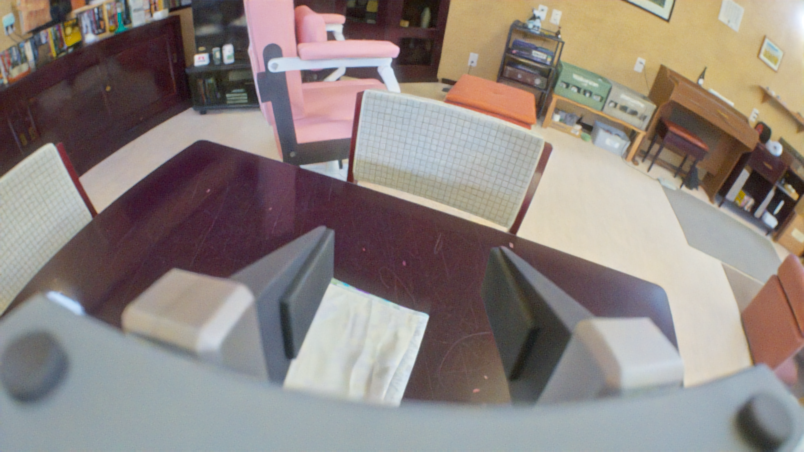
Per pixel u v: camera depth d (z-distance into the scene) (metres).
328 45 0.675
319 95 1.070
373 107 0.692
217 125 1.820
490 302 0.068
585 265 0.457
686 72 1.780
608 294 0.415
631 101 1.918
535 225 1.424
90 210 0.575
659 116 1.994
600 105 2.050
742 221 1.878
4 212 0.338
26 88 0.787
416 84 2.681
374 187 1.493
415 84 2.678
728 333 0.987
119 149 1.538
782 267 0.769
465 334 0.354
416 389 0.300
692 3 1.411
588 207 1.599
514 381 0.051
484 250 0.459
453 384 0.307
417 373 0.314
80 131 1.228
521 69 2.171
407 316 0.356
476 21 2.327
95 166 1.397
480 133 0.649
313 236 0.066
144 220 0.418
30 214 0.406
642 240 1.446
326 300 0.356
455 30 2.443
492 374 0.318
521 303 0.051
